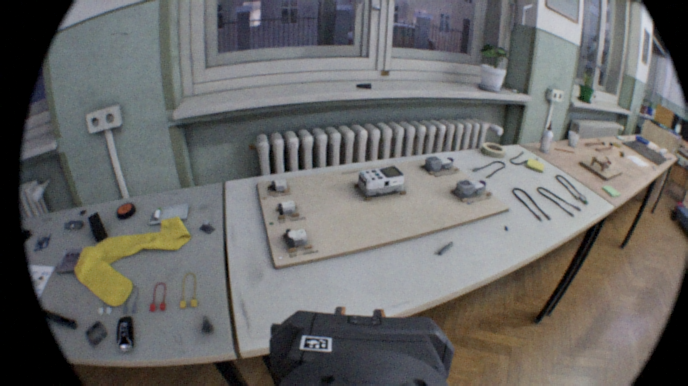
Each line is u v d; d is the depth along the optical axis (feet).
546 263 5.274
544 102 5.338
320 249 2.088
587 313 3.987
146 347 1.225
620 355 2.989
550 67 4.944
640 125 9.178
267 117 4.001
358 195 2.738
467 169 3.425
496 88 4.637
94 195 2.958
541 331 3.845
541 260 5.363
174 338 1.336
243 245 2.117
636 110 7.823
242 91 3.695
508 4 4.622
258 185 2.807
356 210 2.530
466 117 5.315
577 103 5.670
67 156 2.539
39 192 2.436
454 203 2.688
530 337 3.778
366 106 4.487
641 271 4.659
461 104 5.128
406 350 0.481
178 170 3.381
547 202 2.843
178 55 3.183
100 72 2.357
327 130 4.191
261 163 3.835
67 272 1.483
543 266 5.202
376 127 4.504
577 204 2.827
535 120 5.471
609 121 7.767
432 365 0.424
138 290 1.573
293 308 1.667
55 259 1.560
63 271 1.460
